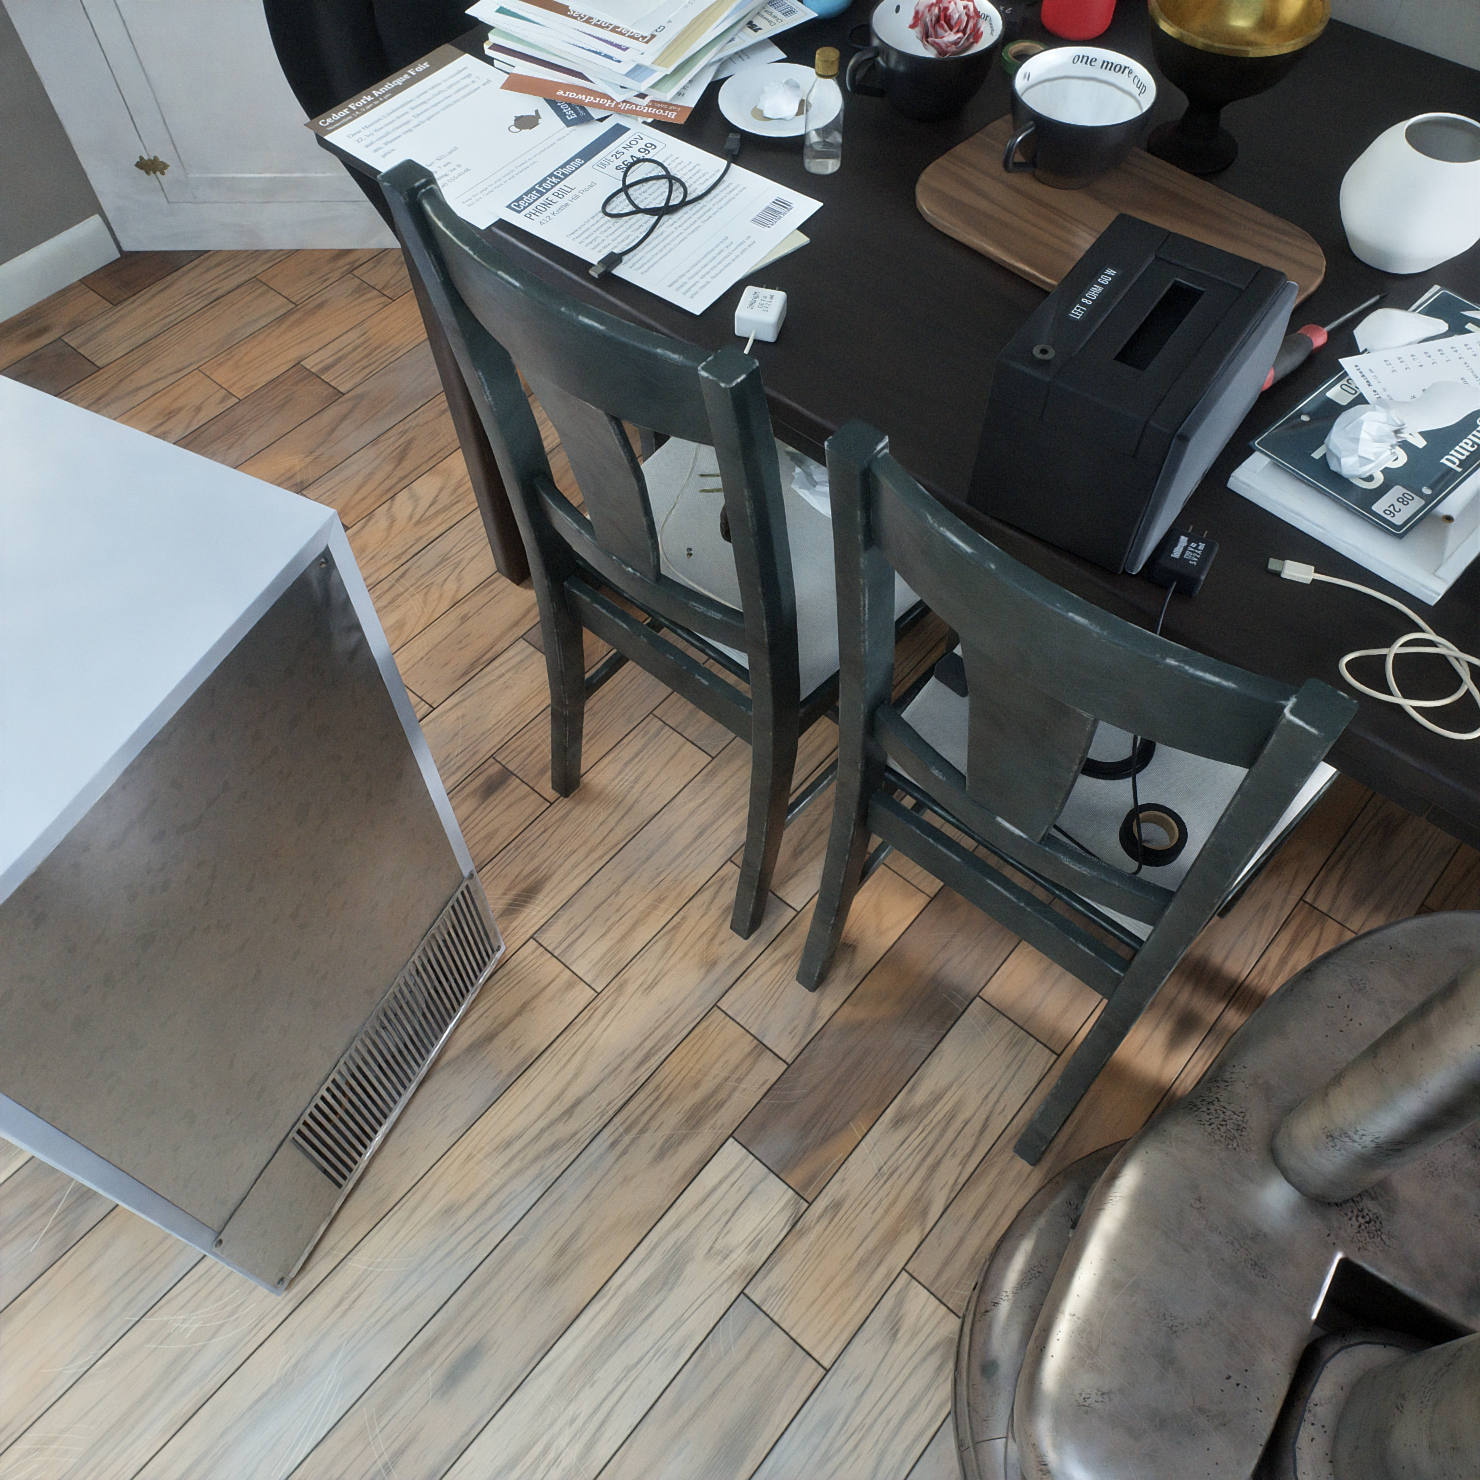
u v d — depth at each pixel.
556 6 1.430
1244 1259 0.708
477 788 1.869
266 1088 1.264
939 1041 1.660
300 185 2.425
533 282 0.964
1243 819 0.880
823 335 1.245
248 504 1.012
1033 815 1.098
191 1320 1.487
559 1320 1.483
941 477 1.142
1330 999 0.792
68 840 0.880
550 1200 1.554
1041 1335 0.719
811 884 1.782
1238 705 0.782
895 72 1.367
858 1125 1.601
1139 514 1.013
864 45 1.516
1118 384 0.966
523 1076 1.637
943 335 1.244
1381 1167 0.662
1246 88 1.274
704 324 1.255
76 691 0.915
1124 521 1.026
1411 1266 0.706
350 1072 1.441
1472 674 1.022
